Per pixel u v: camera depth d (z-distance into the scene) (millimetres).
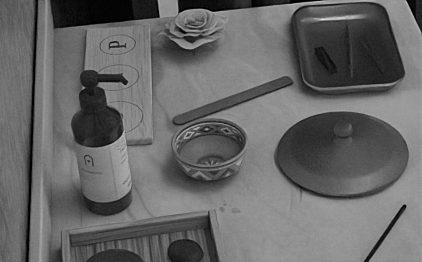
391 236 1239
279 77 1494
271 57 1533
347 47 1524
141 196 1316
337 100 1446
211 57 1541
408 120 1404
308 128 1367
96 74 1195
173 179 1338
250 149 1375
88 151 1229
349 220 1263
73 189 1333
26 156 1253
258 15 1621
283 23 1600
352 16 1596
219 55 1544
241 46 1558
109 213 1288
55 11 1885
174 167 1356
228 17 1621
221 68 1518
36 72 1413
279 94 1463
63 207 1308
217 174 1296
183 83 1495
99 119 1216
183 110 1447
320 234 1248
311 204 1288
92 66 1518
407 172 1324
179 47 1565
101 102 1208
